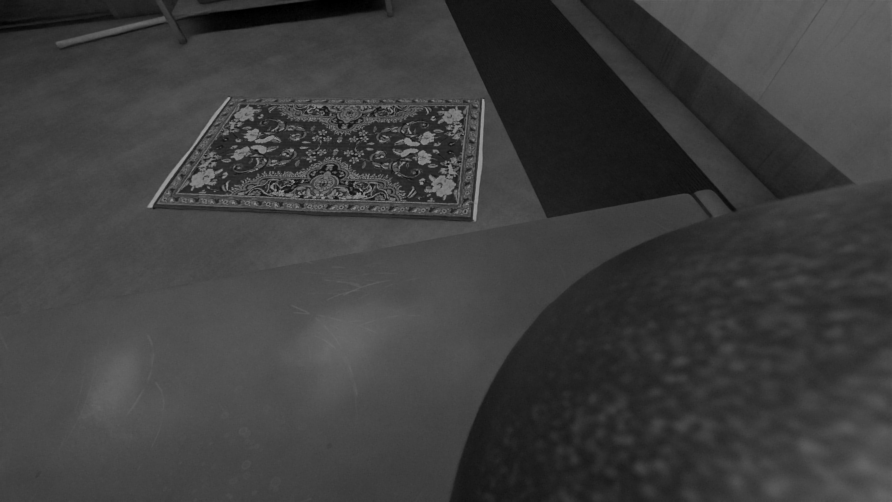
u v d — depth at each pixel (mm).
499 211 1620
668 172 1714
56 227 1672
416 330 254
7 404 236
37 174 1893
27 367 250
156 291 282
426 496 198
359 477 205
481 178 1745
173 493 204
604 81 2169
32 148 2023
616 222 302
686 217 302
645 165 1747
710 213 306
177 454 215
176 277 1485
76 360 251
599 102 2054
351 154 1871
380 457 210
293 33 2708
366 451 212
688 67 1938
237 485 205
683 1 1899
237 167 1848
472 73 2289
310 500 199
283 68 2418
